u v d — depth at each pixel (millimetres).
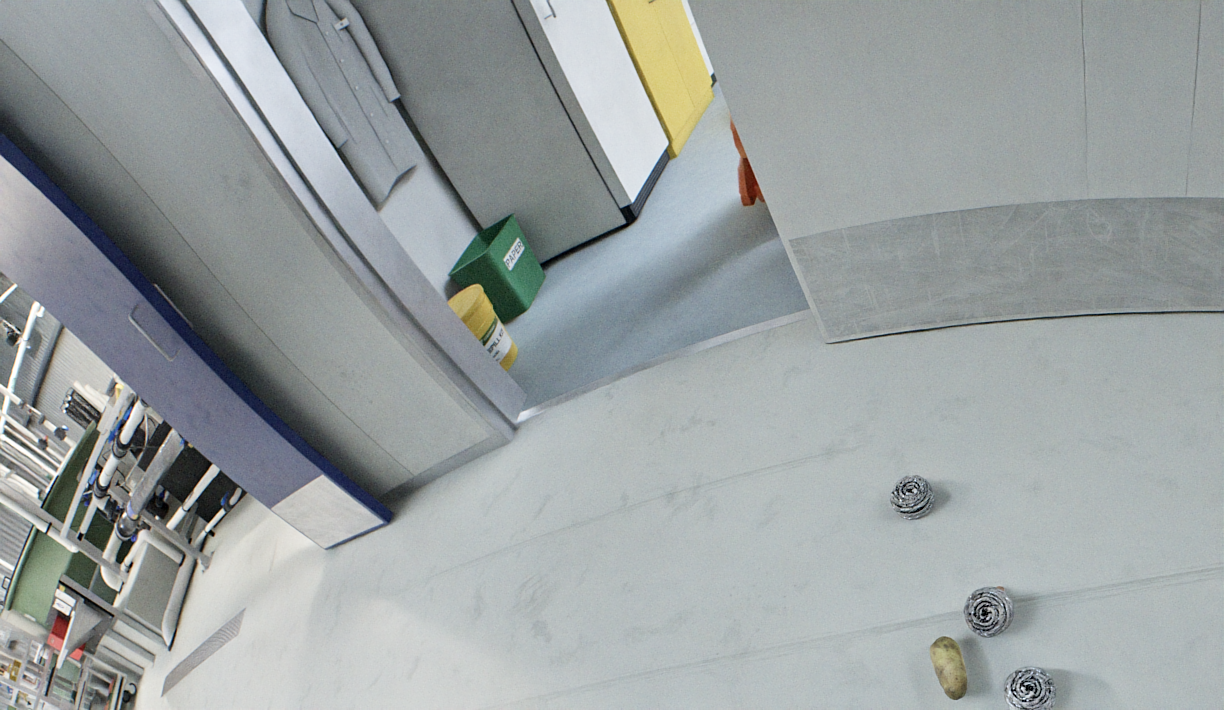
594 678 1057
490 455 1359
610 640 1086
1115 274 1203
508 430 1352
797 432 1243
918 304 1257
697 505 1192
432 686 1087
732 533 1155
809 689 1017
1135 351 1263
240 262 485
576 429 1342
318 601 1260
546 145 1362
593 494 1242
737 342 1392
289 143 398
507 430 1348
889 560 1100
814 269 1143
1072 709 974
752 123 826
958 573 1079
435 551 1247
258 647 1240
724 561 1131
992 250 1140
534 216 1580
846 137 884
